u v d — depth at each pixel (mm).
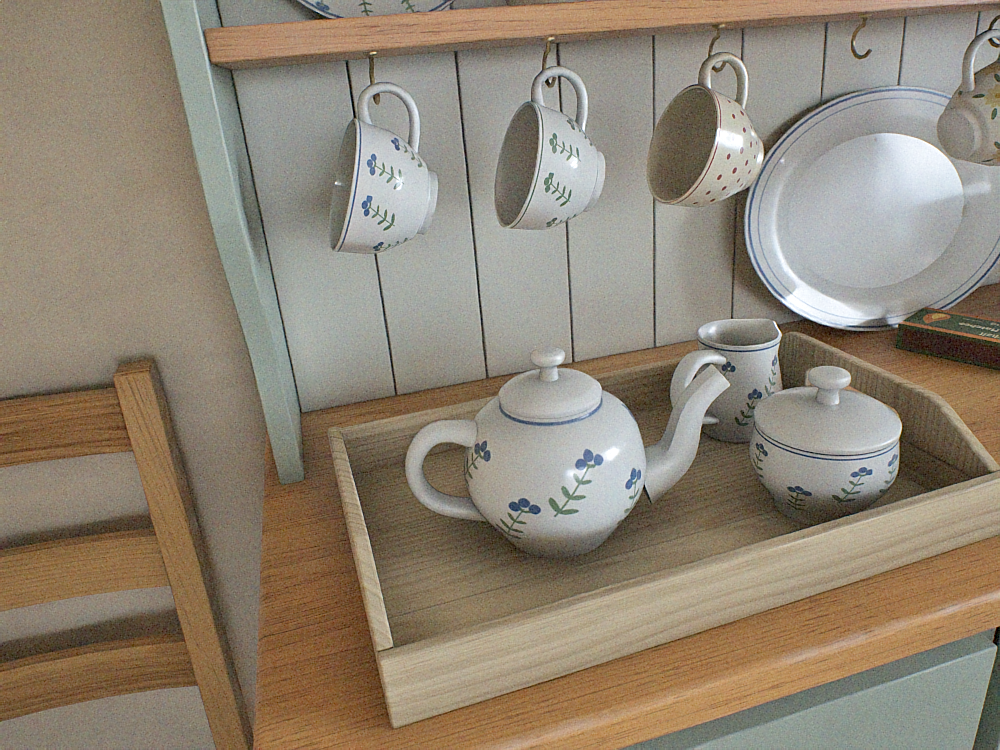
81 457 716
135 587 722
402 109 653
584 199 528
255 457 765
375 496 561
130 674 745
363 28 452
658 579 388
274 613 456
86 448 679
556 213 521
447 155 678
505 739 357
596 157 526
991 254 829
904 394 512
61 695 740
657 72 704
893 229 811
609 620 385
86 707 815
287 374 635
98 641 791
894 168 801
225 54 437
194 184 657
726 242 791
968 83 618
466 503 486
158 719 847
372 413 716
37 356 672
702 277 798
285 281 679
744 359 557
